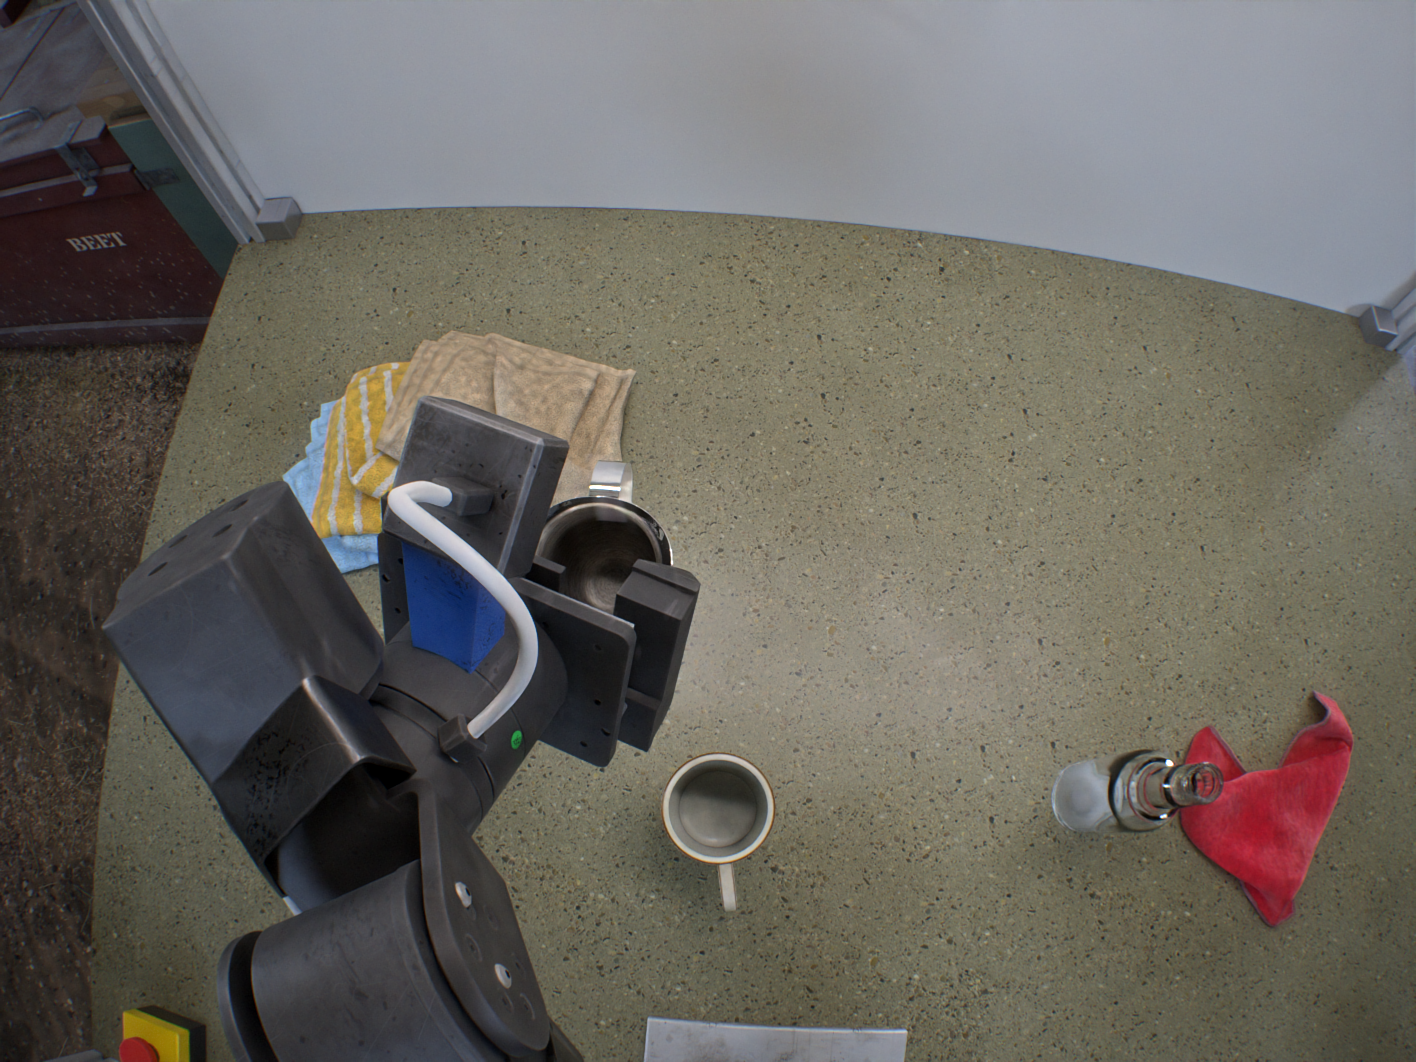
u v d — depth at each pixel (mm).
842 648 737
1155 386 812
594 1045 635
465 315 848
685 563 763
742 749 713
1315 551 753
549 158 813
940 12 591
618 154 803
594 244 871
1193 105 621
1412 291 762
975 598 748
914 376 817
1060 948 649
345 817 208
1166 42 563
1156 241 815
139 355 1808
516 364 788
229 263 1341
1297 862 630
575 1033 639
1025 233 847
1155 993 629
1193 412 803
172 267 1451
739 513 777
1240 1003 617
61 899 1403
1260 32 518
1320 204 688
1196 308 843
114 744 714
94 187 1146
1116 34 571
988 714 716
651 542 404
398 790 212
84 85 1089
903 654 734
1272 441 792
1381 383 816
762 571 760
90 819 1463
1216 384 813
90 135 1039
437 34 650
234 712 191
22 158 1053
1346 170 630
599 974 655
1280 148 636
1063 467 785
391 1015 152
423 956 158
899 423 802
